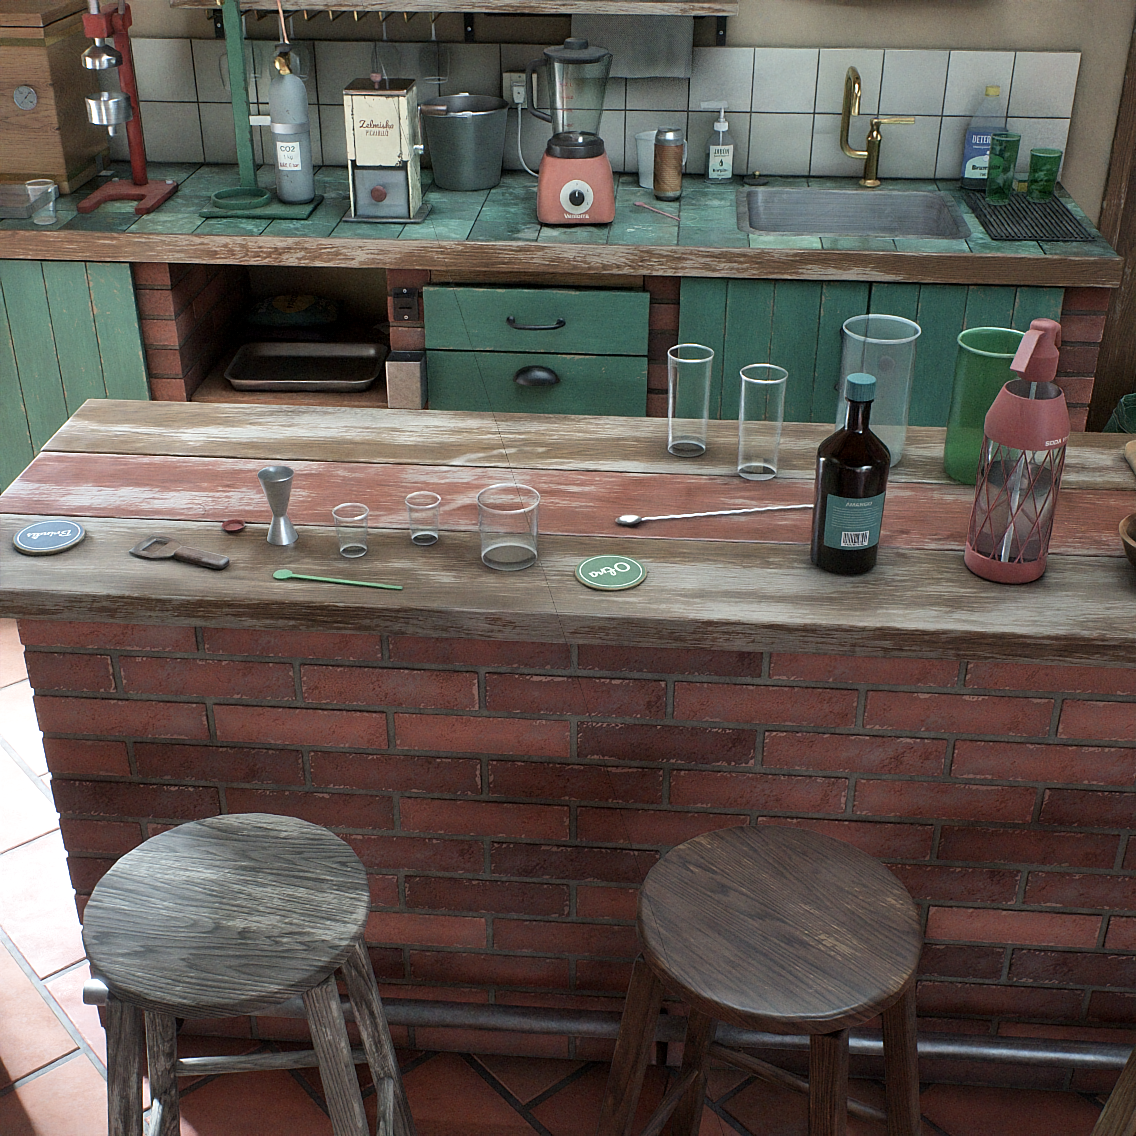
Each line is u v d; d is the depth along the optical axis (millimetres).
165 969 1582
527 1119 2256
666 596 1796
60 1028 2412
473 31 3522
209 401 3441
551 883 2181
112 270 3249
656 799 2086
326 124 3647
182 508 2003
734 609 1769
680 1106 2110
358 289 3866
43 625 2027
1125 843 2059
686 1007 2275
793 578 1835
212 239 3181
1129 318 3765
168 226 3241
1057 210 3329
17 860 2774
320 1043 1627
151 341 3347
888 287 3124
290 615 1797
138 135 3429
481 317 3231
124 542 1917
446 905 2214
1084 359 3187
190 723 2088
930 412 3252
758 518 1978
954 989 2212
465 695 2026
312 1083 2313
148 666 2048
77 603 1814
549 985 2277
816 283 3132
